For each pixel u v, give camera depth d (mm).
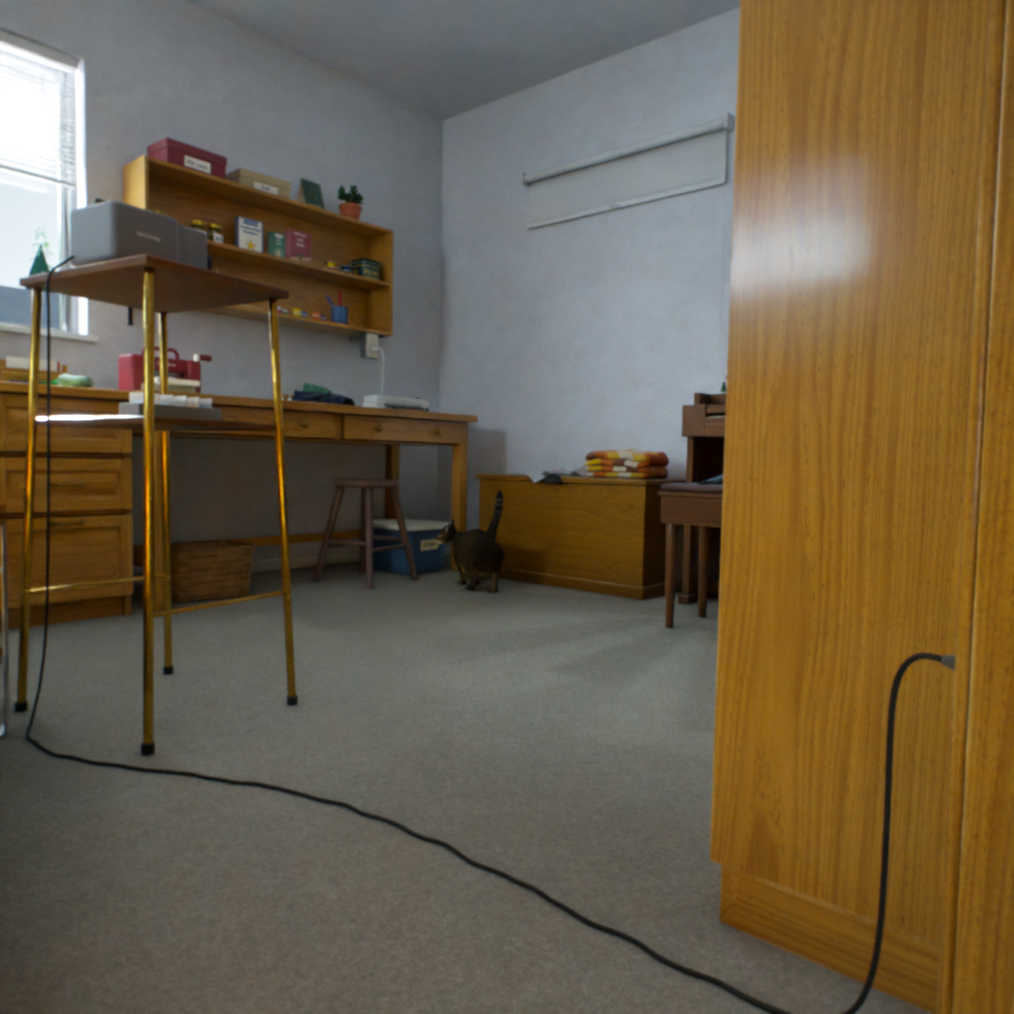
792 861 880
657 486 3185
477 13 3341
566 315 3887
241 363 3559
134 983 812
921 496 782
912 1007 798
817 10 834
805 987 826
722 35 3310
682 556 3374
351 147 3950
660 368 3552
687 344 3460
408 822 1182
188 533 3412
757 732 902
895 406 795
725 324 3340
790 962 867
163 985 810
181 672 1970
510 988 815
